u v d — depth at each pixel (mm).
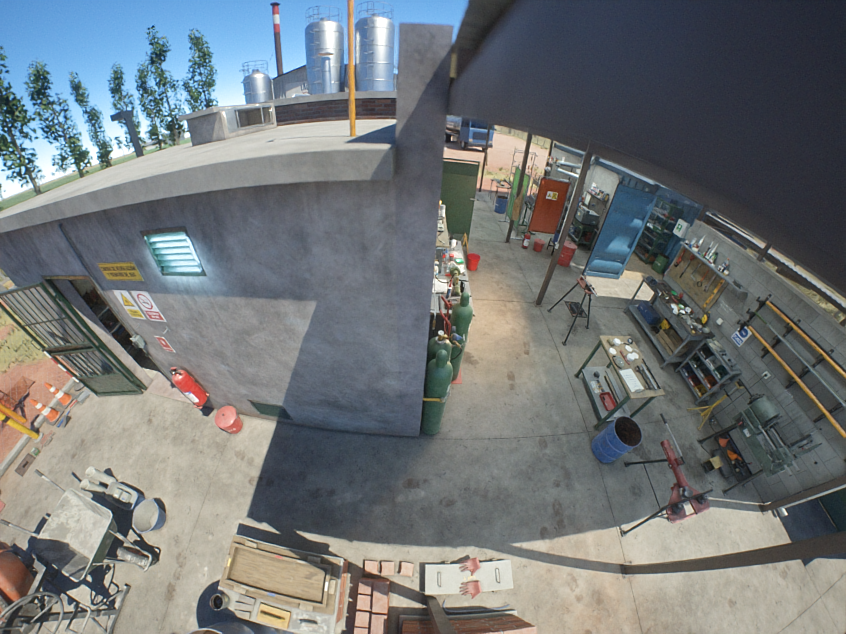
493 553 1886
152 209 1078
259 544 1443
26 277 1344
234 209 1130
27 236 1052
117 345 2303
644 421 2904
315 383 2138
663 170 52
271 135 1847
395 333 1697
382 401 2287
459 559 1851
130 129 2799
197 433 2464
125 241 1195
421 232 1239
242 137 2159
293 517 2010
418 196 1123
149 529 1430
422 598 1579
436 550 1913
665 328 3985
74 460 1717
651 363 3714
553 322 4410
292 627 1052
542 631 1315
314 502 2158
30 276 1338
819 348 1436
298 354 1879
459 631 1155
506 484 2415
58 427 1908
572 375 3540
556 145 8667
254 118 3012
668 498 2077
